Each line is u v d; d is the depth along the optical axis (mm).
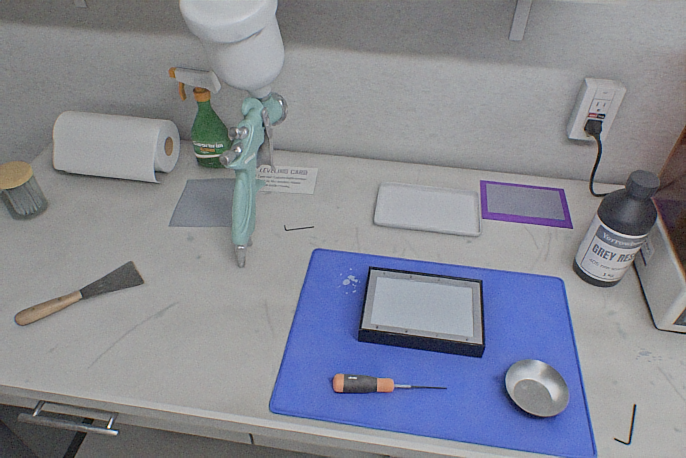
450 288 867
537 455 696
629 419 735
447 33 960
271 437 816
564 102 1020
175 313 856
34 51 1121
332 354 802
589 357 808
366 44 999
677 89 968
